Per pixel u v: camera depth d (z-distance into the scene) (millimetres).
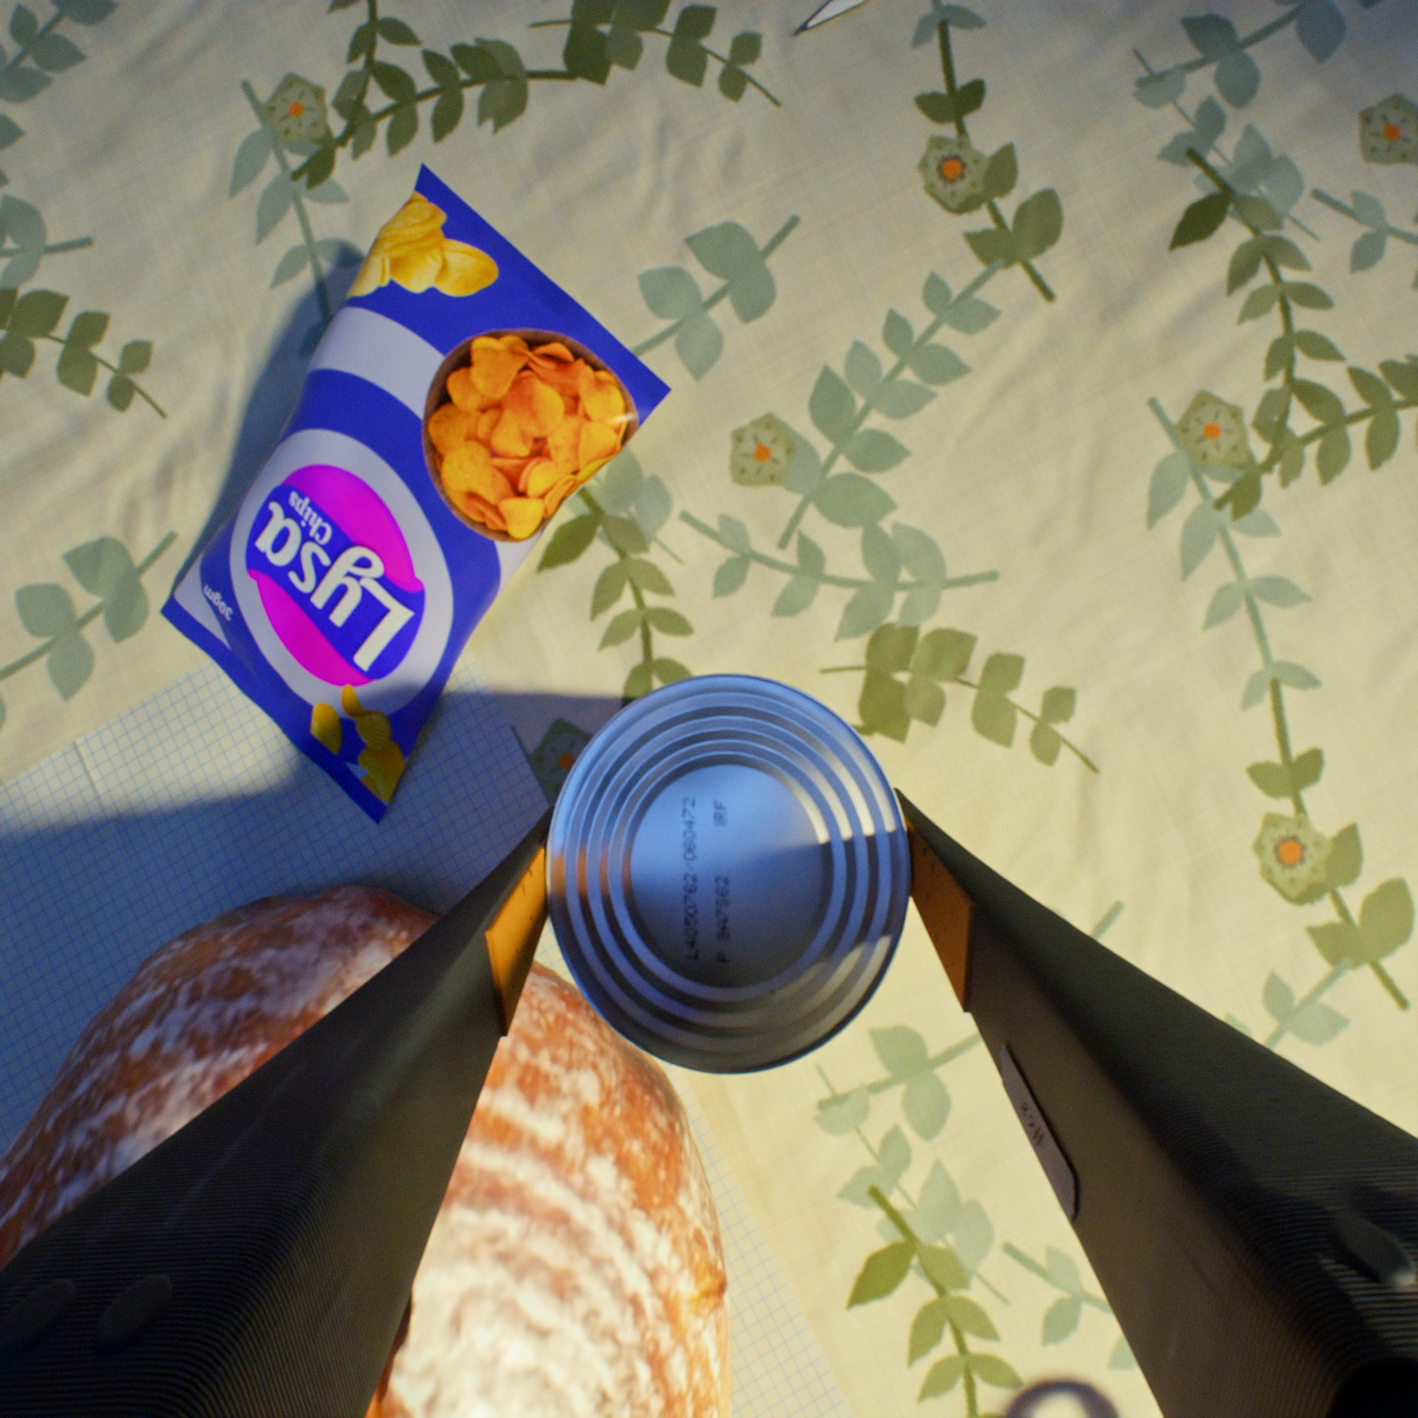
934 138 244
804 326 241
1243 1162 54
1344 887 222
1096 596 231
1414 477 231
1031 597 232
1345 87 241
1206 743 227
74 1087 164
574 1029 189
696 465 238
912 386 238
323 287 247
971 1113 221
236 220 250
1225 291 237
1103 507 233
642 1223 164
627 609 236
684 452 239
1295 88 241
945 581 233
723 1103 223
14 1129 229
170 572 241
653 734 131
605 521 238
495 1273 141
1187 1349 56
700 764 131
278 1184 57
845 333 240
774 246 243
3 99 256
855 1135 222
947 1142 221
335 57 253
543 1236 149
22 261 251
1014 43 246
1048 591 232
